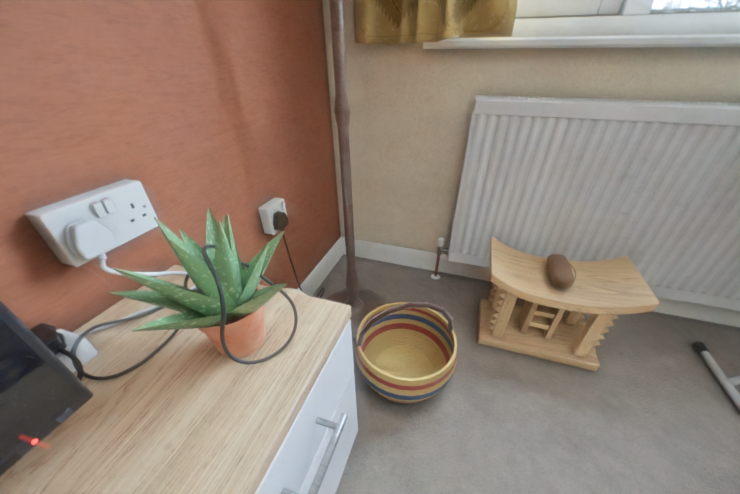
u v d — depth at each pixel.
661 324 1.142
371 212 1.375
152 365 0.416
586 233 1.033
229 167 0.733
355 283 1.071
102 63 0.456
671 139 0.827
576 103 0.846
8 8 0.359
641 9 0.867
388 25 0.947
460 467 0.747
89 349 0.421
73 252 0.431
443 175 1.176
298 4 0.871
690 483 0.718
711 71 0.798
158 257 0.599
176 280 0.572
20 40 0.373
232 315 0.384
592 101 0.835
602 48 0.839
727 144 0.798
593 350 0.951
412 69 1.011
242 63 0.713
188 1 0.564
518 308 1.166
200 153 0.648
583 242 1.054
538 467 0.747
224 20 0.645
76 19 0.419
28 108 0.390
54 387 0.283
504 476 0.731
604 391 0.915
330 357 0.461
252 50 0.736
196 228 0.673
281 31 0.823
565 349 1.003
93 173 0.470
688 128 0.805
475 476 0.731
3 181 0.380
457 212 1.144
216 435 0.339
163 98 0.552
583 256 1.085
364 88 1.091
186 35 0.572
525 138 0.937
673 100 0.852
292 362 0.419
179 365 0.415
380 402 0.888
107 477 0.305
